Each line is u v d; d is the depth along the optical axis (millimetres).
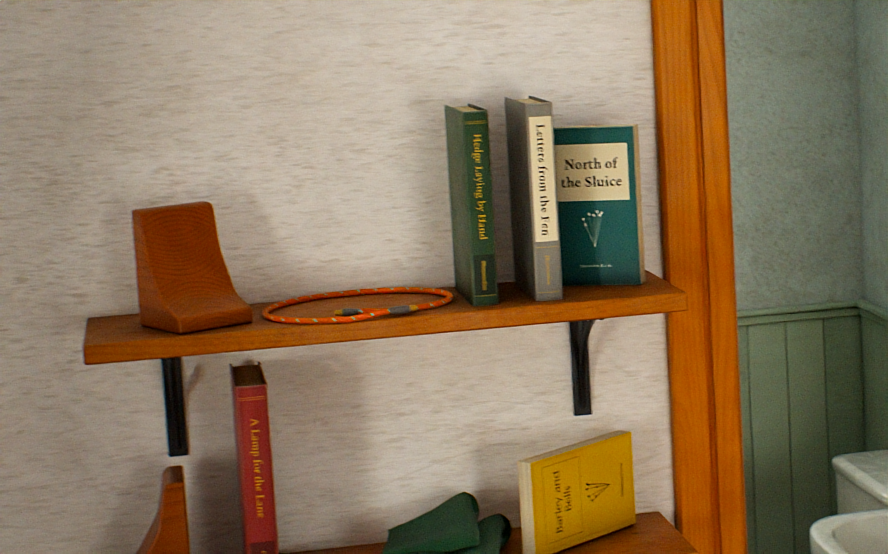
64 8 2430
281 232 2516
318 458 2557
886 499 4575
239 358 2521
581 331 2611
